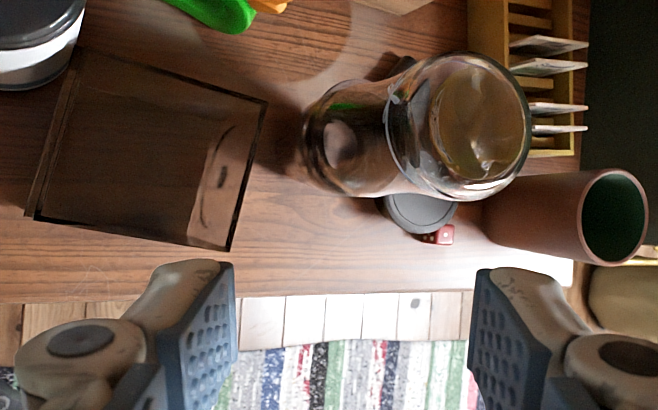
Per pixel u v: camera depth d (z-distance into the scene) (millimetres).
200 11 289
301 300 1154
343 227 351
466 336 1366
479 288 95
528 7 397
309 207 340
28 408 65
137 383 62
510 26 393
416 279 379
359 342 1216
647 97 499
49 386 62
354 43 352
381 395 1246
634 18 516
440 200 359
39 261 272
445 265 390
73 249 279
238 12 275
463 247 398
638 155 502
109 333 70
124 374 66
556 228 343
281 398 1131
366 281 360
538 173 432
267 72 325
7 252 265
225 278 95
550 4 403
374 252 362
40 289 272
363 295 1228
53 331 72
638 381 62
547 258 438
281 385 1131
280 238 331
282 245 332
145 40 293
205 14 291
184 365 74
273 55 327
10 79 228
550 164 438
